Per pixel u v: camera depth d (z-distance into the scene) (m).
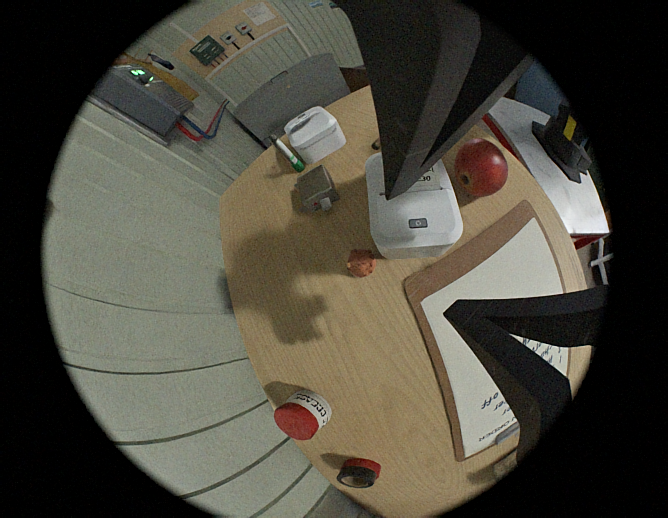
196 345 0.162
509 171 0.115
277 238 0.246
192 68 0.469
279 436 0.150
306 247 0.220
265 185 0.298
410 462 0.073
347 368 0.158
